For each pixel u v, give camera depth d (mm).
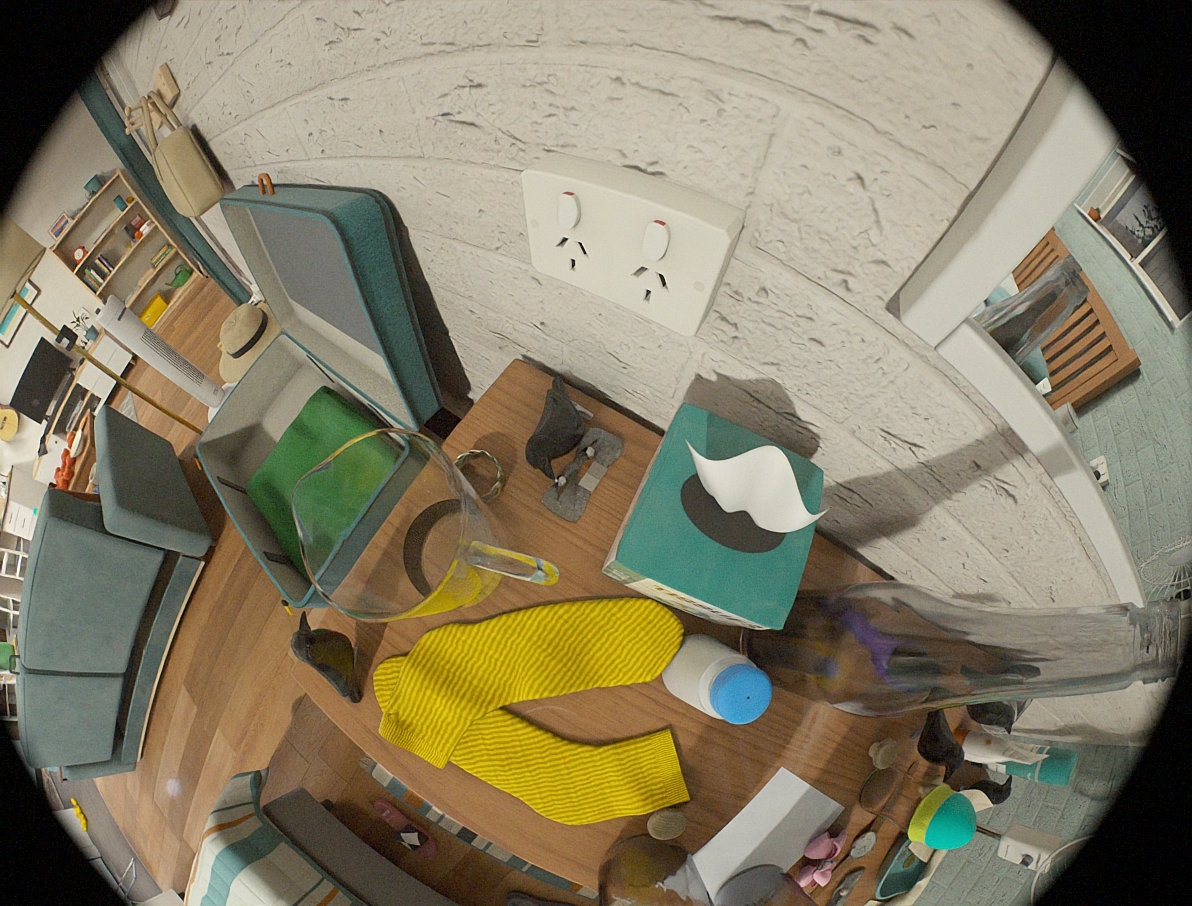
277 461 588
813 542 314
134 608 651
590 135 140
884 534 267
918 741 206
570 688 258
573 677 263
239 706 841
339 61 120
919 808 130
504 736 250
